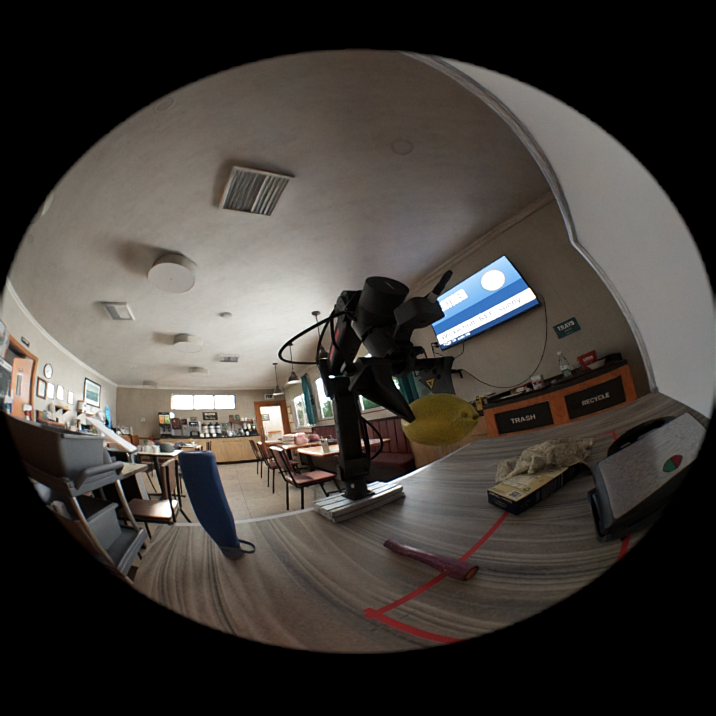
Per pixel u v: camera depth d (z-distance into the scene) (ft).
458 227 5.199
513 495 0.854
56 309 2.611
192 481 0.744
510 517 0.740
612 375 1.975
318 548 0.831
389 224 4.986
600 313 3.032
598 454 0.854
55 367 3.789
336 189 3.649
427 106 1.286
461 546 0.625
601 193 0.449
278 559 0.659
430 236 5.575
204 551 0.563
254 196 3.330
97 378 9.125
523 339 4.936
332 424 13.563
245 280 6.148
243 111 0.995
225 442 15.506
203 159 1.869
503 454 2.052
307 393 15.876
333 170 3.097
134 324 6.231
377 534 0.982
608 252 1.094
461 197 4.019
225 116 0.963
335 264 6.365
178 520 3.165
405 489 1.833
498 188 3.520
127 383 12.975
